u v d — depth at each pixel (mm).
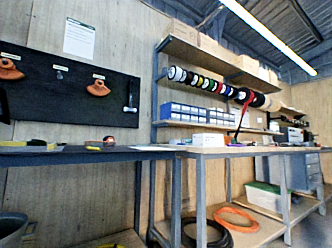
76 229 1045
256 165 2179
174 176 826
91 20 1236
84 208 1082
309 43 3356
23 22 998
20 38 981
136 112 1351
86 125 1141
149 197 1320
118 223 1197
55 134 1033
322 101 3084
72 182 1058
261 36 3027
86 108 1134
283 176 1420
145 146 1039
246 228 1253
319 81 3148
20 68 951
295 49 3492
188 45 1394
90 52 1207
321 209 1949
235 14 2531
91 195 1114
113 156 654
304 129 3284
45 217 963
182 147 981
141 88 1424
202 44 1505
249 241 1115
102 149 730
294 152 1601
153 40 1553
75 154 579
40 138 987
